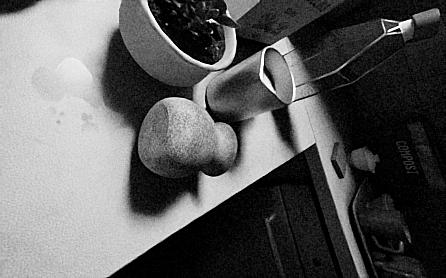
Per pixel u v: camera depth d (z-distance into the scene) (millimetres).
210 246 971
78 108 170
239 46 376
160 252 1075
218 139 195
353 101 969
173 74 190
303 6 321
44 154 148
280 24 359
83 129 169
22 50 154
